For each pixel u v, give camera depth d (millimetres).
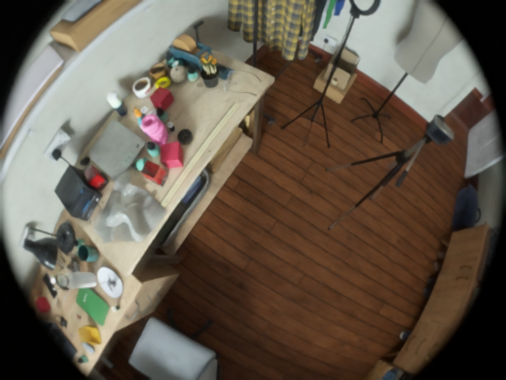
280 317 1490
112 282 824
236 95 1033
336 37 1873
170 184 899
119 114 987
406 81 1734
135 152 916
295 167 1849
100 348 741
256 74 1076
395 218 1720
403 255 1616
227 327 1461
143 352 976
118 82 949
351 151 1903
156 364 956
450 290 1089
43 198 801
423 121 1929
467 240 1186
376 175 1838
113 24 475
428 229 1680
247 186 1796
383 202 1764
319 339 1421
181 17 1016
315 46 2134
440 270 1499
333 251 1645
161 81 1056
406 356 1041
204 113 1001
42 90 396
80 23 381
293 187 1798
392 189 1800
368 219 1720
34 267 825
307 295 1542
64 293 820
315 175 1831
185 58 1041
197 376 952
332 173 1843
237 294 1546
